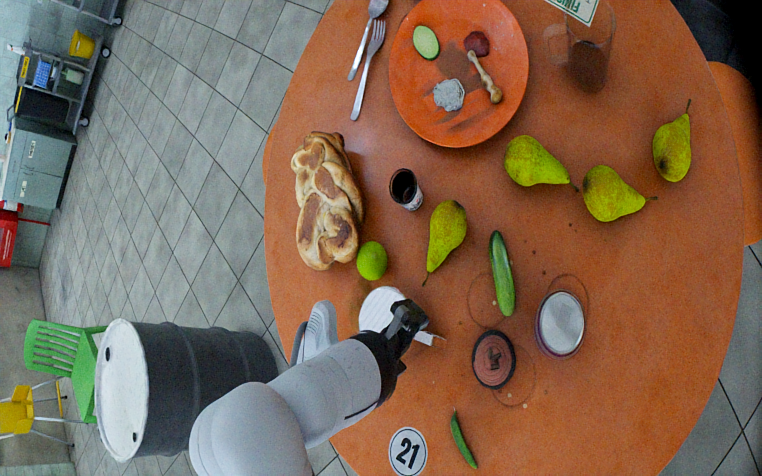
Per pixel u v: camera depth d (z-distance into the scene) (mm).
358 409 312
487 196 357
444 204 385
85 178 4091
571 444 236
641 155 139
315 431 293
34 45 3699
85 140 4213
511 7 273
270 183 751
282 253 718
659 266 131
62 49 3952
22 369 4503
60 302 4638
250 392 262
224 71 1985
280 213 725
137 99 3016
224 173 1974
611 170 169
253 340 1636
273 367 1585
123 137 3223
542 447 273
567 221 251
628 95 140
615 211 173
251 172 1784
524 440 298
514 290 314
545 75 250
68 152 4468
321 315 367
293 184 694
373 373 318
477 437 362
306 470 262
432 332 439
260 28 1708
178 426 1298
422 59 424
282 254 718
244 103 1833
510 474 310
